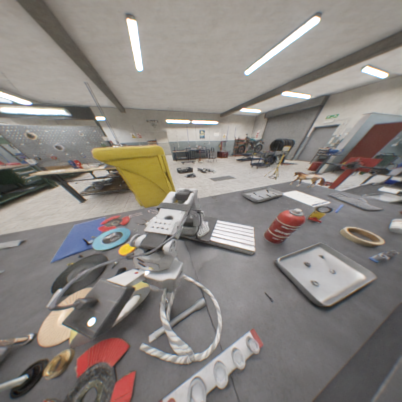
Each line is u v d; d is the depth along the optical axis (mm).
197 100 4647
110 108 5169
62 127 1515
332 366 176
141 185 1404
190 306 246
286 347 193
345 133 4358
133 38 1799
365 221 483
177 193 235
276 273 302
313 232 433
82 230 477
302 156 6113
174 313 236
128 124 5748
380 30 1866
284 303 246
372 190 916
